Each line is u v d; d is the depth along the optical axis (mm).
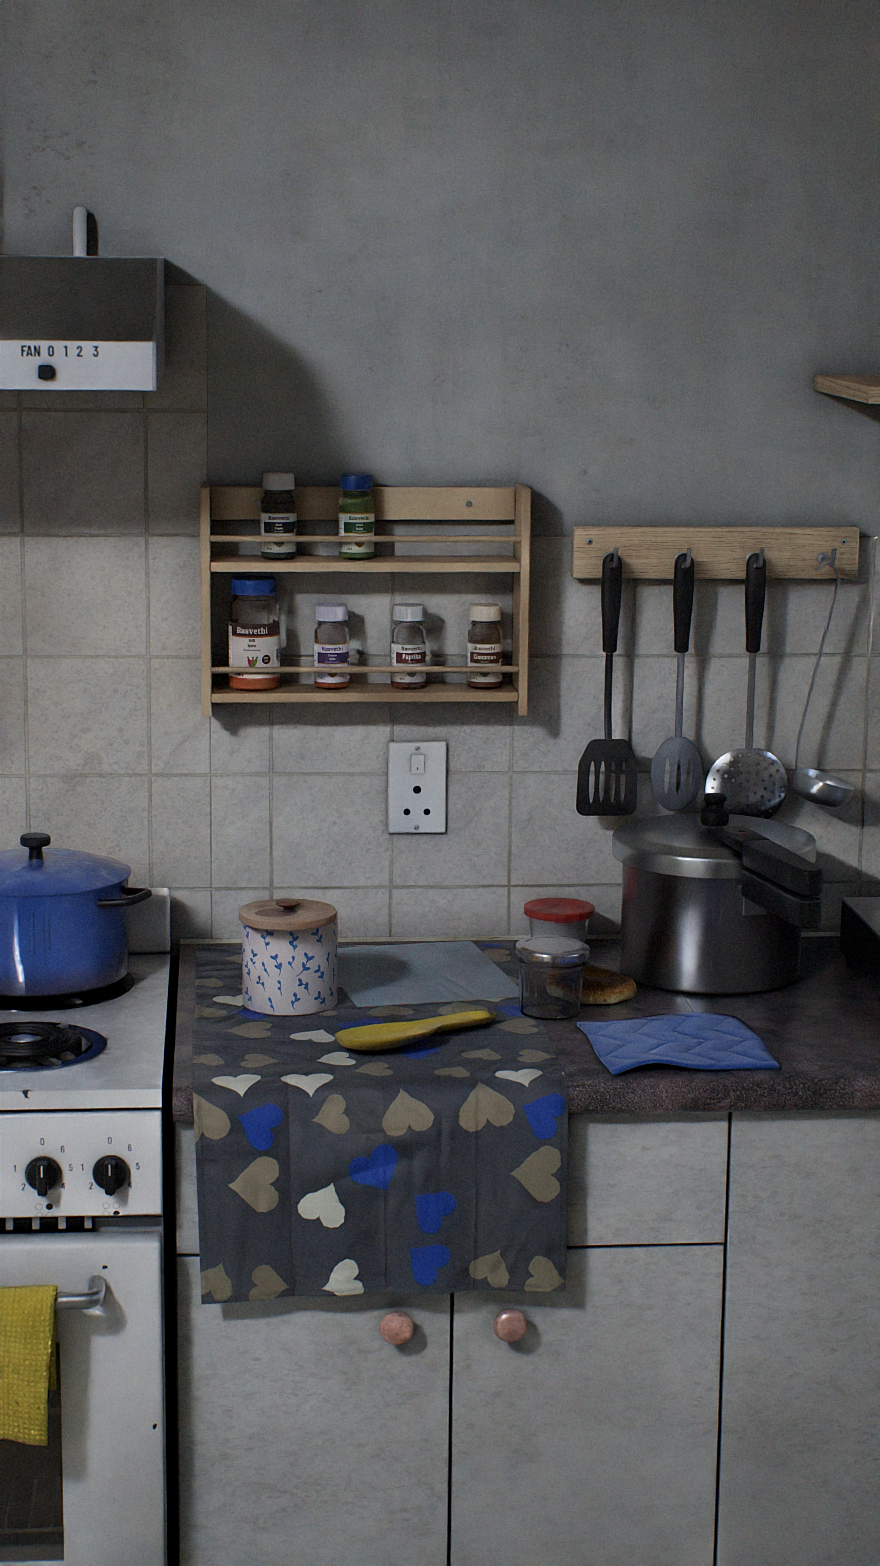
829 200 3215
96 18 3100
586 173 3184
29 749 3268
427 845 3336
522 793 3332
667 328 3230
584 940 3363
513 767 3325
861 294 3241
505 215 3186
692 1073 2823
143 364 2721
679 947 3112
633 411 3247
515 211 3186
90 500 3213
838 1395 2911
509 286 3203
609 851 3357
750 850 3035
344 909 3343
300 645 3270
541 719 3315
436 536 3175
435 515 3230
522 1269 2814
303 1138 2766
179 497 3221
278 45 3123
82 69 3110
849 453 3280
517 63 3151
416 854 3337
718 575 3268
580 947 3011
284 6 3115
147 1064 2818
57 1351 2934
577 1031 2971
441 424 3230
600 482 3261
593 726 3323
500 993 3110
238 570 3160
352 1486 2883
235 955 3271
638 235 3204
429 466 3239
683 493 3273
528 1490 2902
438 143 3162
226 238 3163
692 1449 2909
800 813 3369
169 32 3110
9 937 2997
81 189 3138
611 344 3228
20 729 3262
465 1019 2982
